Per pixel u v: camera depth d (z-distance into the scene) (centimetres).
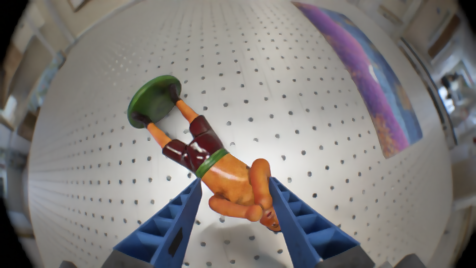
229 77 18.5
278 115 16.6
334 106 18.0
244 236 11.7
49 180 9.5
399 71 25.0
